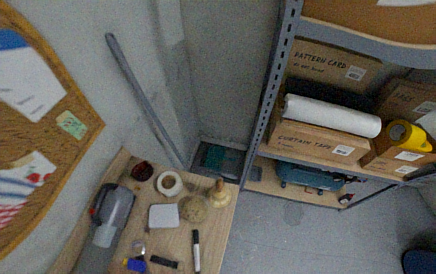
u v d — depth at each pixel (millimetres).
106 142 519
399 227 1128
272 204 1341
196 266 413
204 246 460
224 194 506
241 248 1141
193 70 1053
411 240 1068
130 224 490
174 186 536
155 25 612
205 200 547
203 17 761
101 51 410
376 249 1042
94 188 490
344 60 627
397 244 1053
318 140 699
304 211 1294
